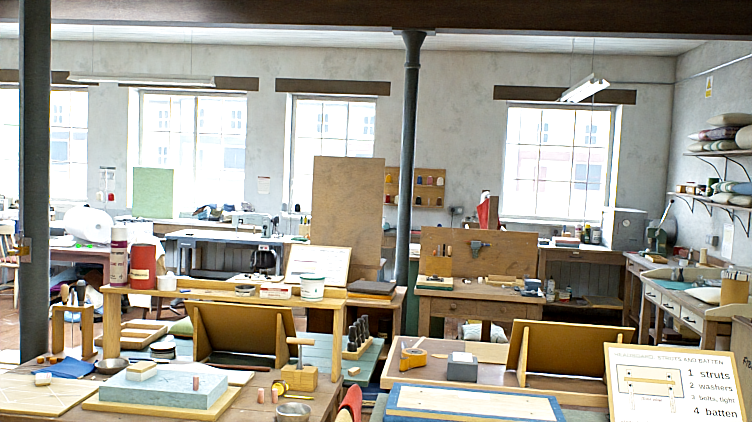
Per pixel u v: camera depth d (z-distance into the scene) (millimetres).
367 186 4851
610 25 4924
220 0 5261
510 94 7606
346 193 4874
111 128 8213
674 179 7205
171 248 8239
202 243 7262
